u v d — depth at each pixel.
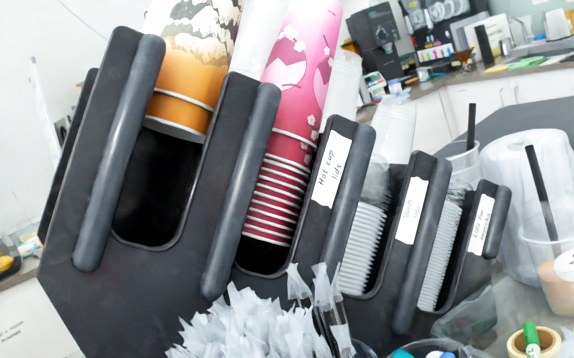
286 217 0.529
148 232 0.558
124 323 0.436
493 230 0.624
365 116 2.730
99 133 0.420
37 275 0.403
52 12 2.861
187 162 0.574
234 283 0.481
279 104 0.485
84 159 0.416
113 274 0.431
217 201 0.470
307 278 0.516
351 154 0.528
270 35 0.643
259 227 0.513
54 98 2.896
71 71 2.930
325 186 0.520
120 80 0.426
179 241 0.455
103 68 0.419
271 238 0.519
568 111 1.925
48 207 0.616
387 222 0.613
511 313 0.685
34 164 2.864
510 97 2.614
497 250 0.625
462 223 0.661
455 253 0.656
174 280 0.455
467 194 0.668
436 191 0.575
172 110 0.469
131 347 0.440
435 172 0.580
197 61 0.477
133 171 0.547
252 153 0.470
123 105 0.419
